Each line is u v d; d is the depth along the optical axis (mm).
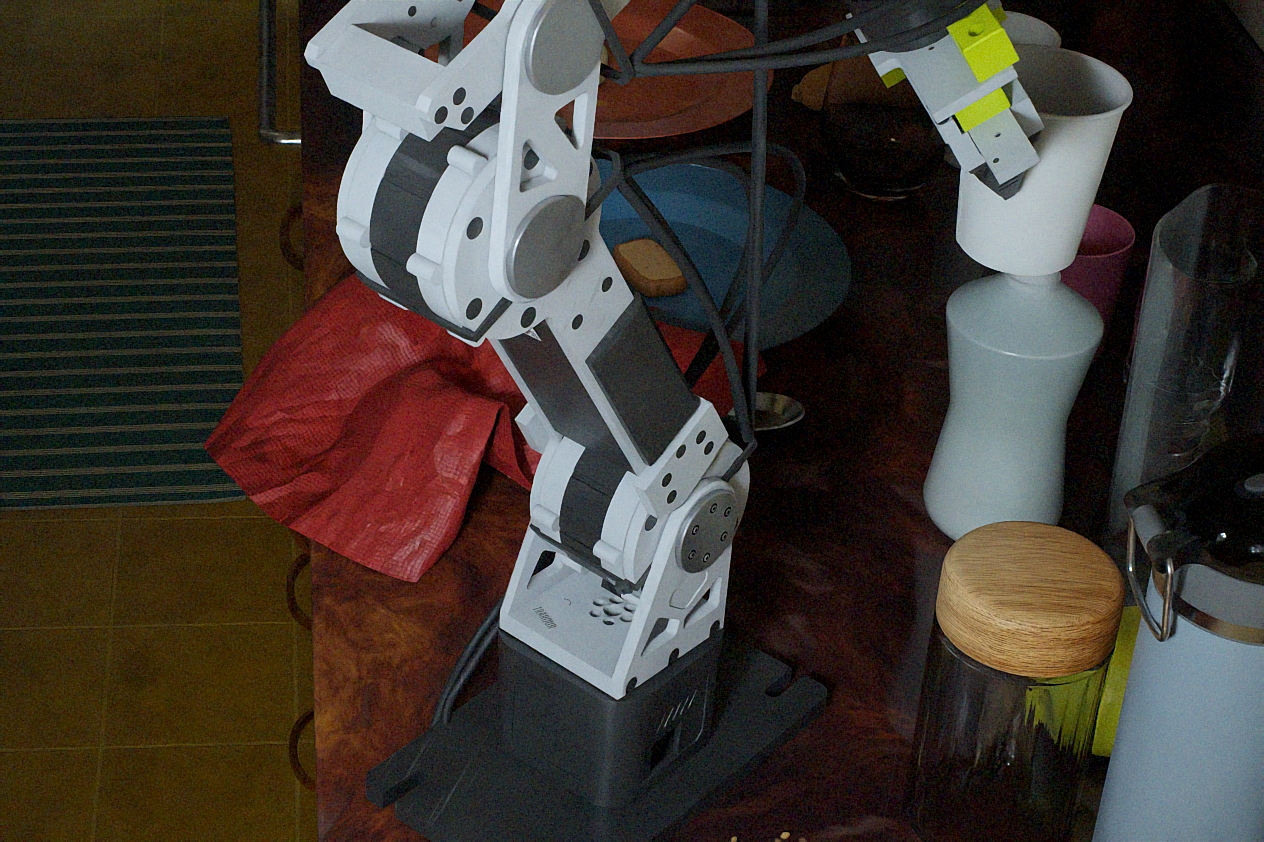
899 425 1464
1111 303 1510
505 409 1322
